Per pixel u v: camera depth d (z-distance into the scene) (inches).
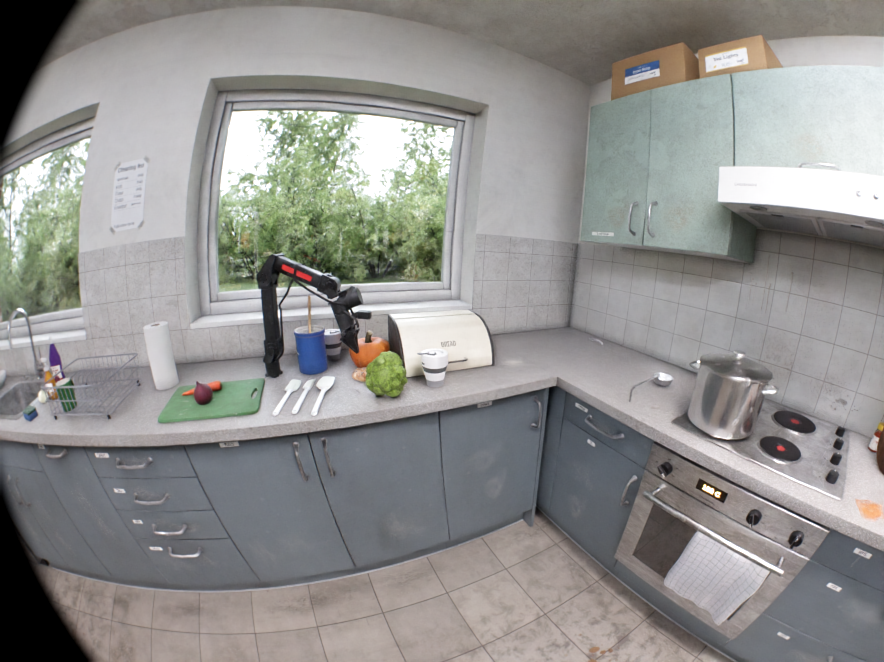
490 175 60.40
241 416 25.61
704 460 30.09
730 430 31.38
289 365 40.91
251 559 25.37
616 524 42.68
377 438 35.85
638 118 45.37
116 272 20.35
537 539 55.31
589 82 66.65
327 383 36.77
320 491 31.92
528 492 55.12
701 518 29.74
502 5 38.20
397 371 36.22
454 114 57.77
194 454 20.84
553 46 51.72
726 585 25.58
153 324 23.25
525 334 71.92
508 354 57.83
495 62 53.25
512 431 49.00
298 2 25.85
